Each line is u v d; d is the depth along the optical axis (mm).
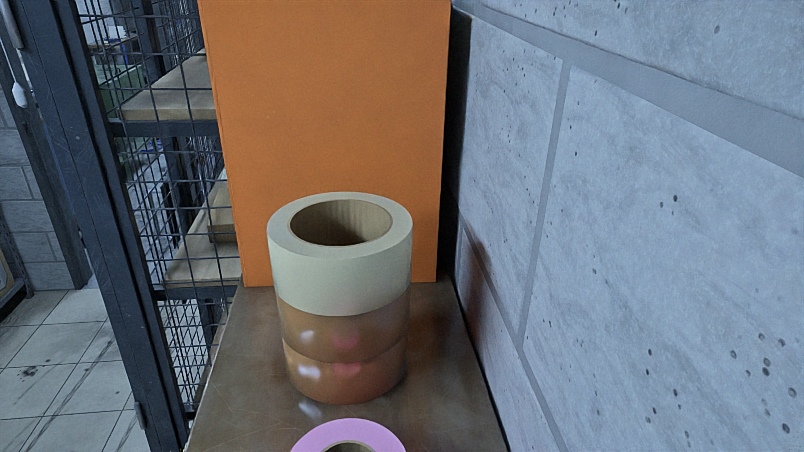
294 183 506
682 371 180
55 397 2410
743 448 154
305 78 459
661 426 193
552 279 291
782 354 138
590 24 237
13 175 2792
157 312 965
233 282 974
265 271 553
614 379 226
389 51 452
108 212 845
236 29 437
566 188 268
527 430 349
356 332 379
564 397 280
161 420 1074
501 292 396
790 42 133
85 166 806
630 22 204
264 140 484
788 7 133
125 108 810
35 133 2744
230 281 973
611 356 228
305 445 341
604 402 236
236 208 516
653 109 192
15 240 2970
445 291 557
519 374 361
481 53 431
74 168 810
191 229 1132
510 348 380
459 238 551
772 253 140
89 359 2626
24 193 2844
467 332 499
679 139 177
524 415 354
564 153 270
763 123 144
